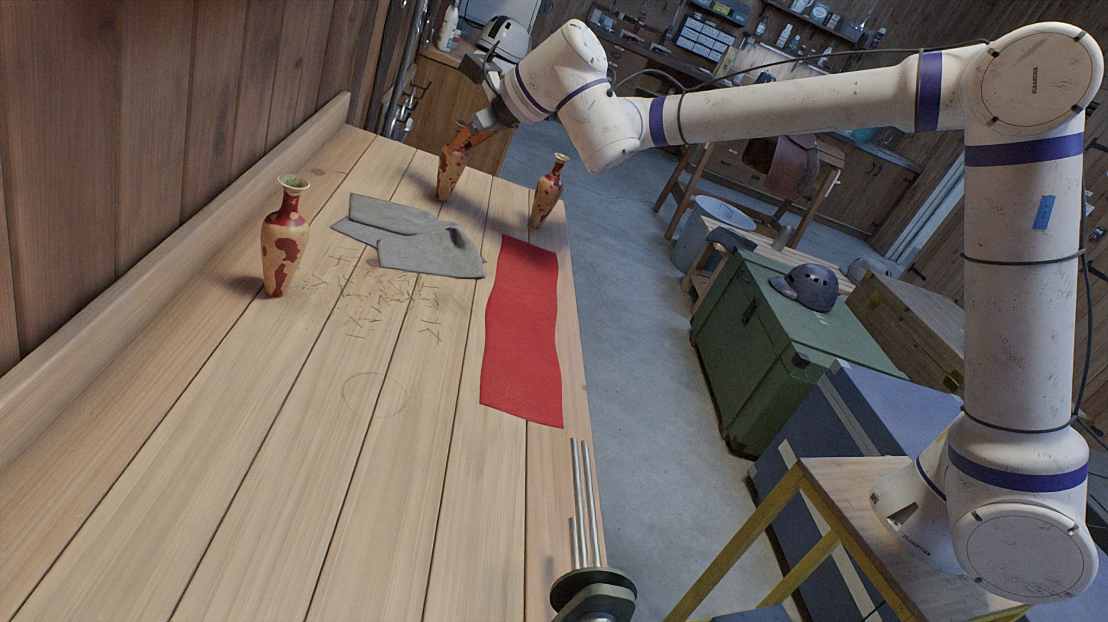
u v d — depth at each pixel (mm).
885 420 1722
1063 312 734
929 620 925
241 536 499
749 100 964
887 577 986
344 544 527
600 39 5286
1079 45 635
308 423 619
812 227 6136
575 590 397
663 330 3027
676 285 3564
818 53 6003
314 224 938
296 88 979
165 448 537
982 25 5872
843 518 1067
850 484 1152
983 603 1008
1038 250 716
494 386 779
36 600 411
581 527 443
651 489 2037
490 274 1018
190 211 719
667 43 5807
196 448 549
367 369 717
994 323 766
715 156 5899
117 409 551
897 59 6064
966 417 846
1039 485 771
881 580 996
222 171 778
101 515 471
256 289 760
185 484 517
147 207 613
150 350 620
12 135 401
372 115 1405
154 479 511
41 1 390
